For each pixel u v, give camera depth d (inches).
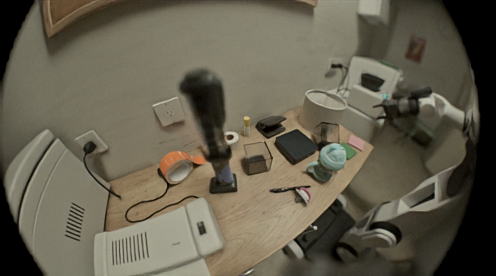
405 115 12.02
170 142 17.50
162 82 12.51
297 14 14.36
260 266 24.15
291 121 24.21
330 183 13.60
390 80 19.21
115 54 8.42
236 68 15.87
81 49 6.14
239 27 12.72
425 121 36.47
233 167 17.03
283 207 12.32
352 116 23.30
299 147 17.09
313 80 25.31
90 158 11.76
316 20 16.21
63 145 7.73
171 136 17.03
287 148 17.16
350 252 15.27
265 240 9.94
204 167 17.27
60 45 4.43
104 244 6.39
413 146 43.74
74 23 4.38
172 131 16.67
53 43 3.75
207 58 13.41
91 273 3.94
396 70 18.63
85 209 7.98
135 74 10.53
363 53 30.93
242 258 8.82
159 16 8.57
